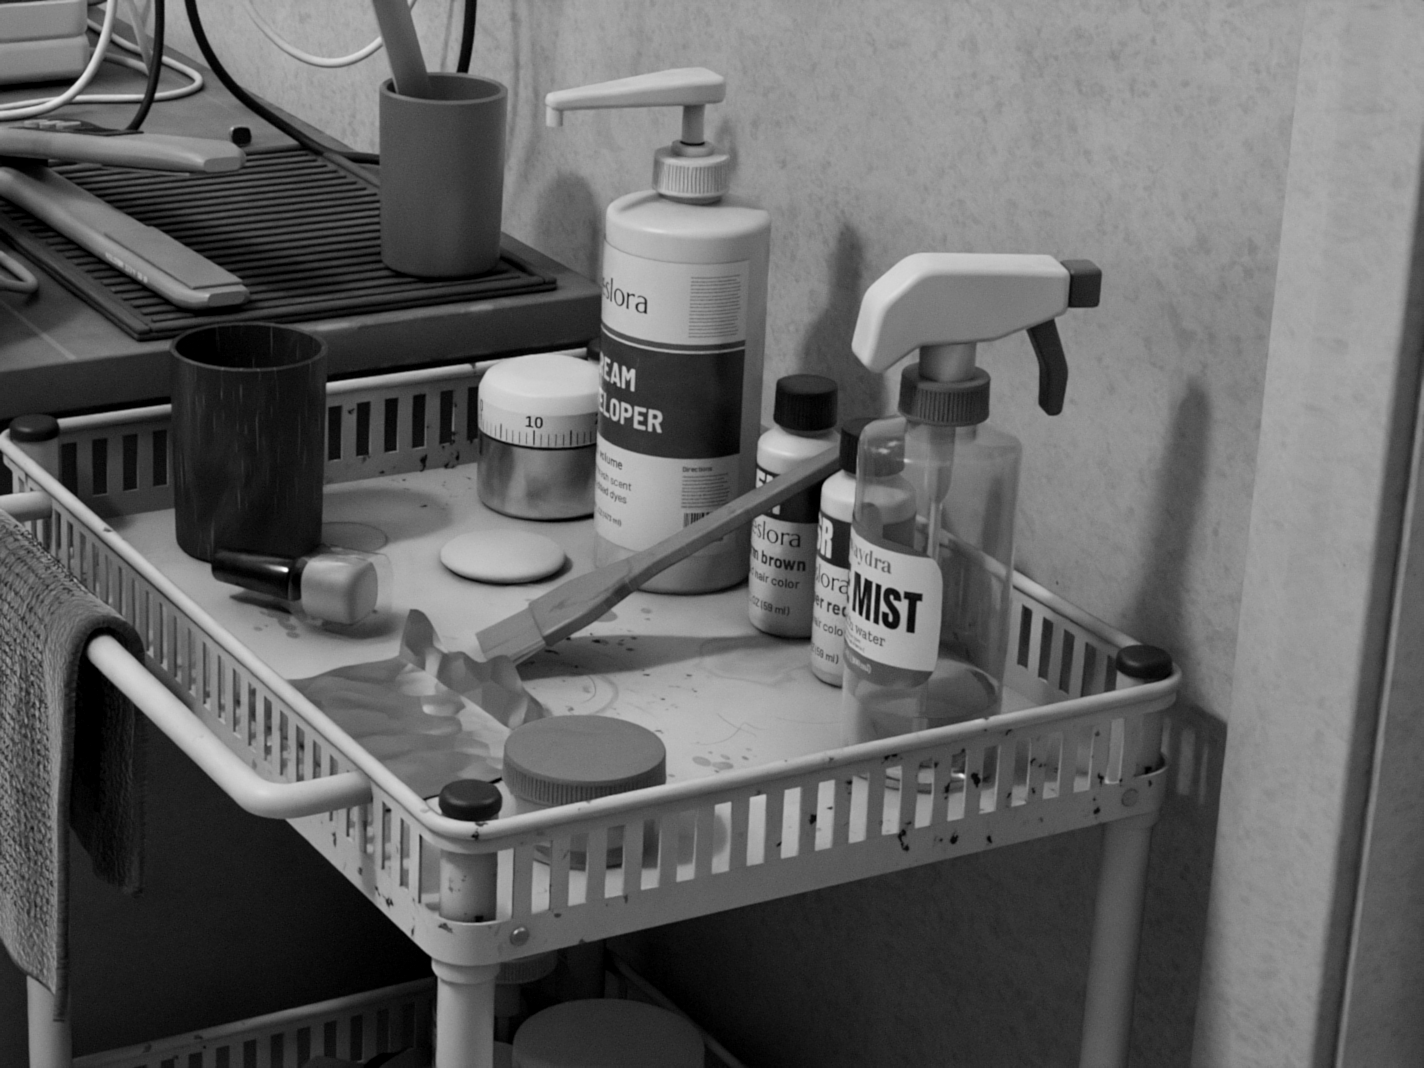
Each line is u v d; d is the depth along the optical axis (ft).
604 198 5.423
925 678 4.123
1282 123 3.996
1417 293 3.816
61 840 4.264
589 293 5.327
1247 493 4.152
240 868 5.390
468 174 5.226
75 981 5.303
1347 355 3.893
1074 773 4.110
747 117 5.017
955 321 4.031
